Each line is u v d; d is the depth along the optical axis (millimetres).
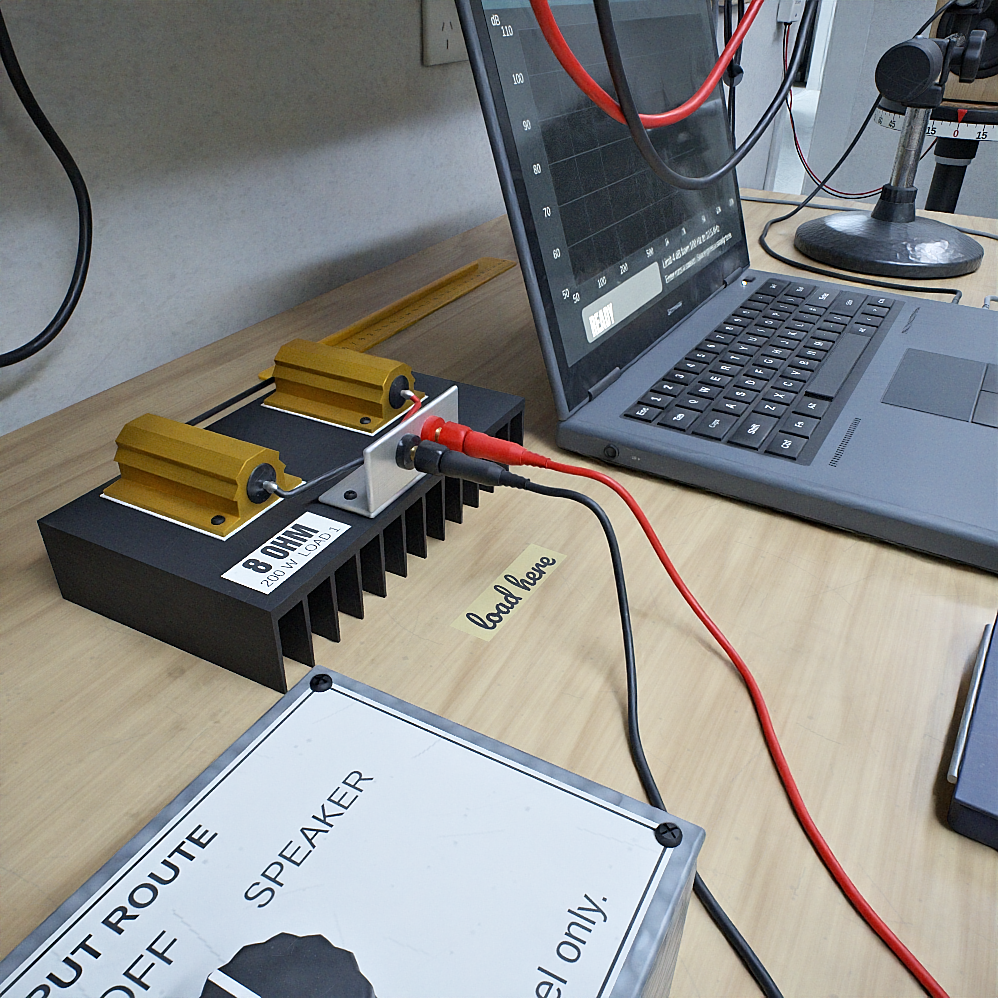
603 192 503
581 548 406
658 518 429
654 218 561
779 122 1977
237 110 600
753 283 682
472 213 914
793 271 782
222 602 312
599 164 499
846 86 2863
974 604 375
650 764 297
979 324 612
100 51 500
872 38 2777
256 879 180
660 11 568
